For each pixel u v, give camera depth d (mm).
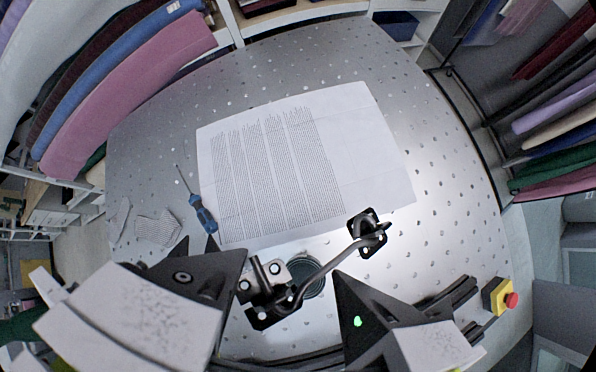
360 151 361
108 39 346
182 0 358
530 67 385
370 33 446
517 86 671
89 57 347
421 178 333
